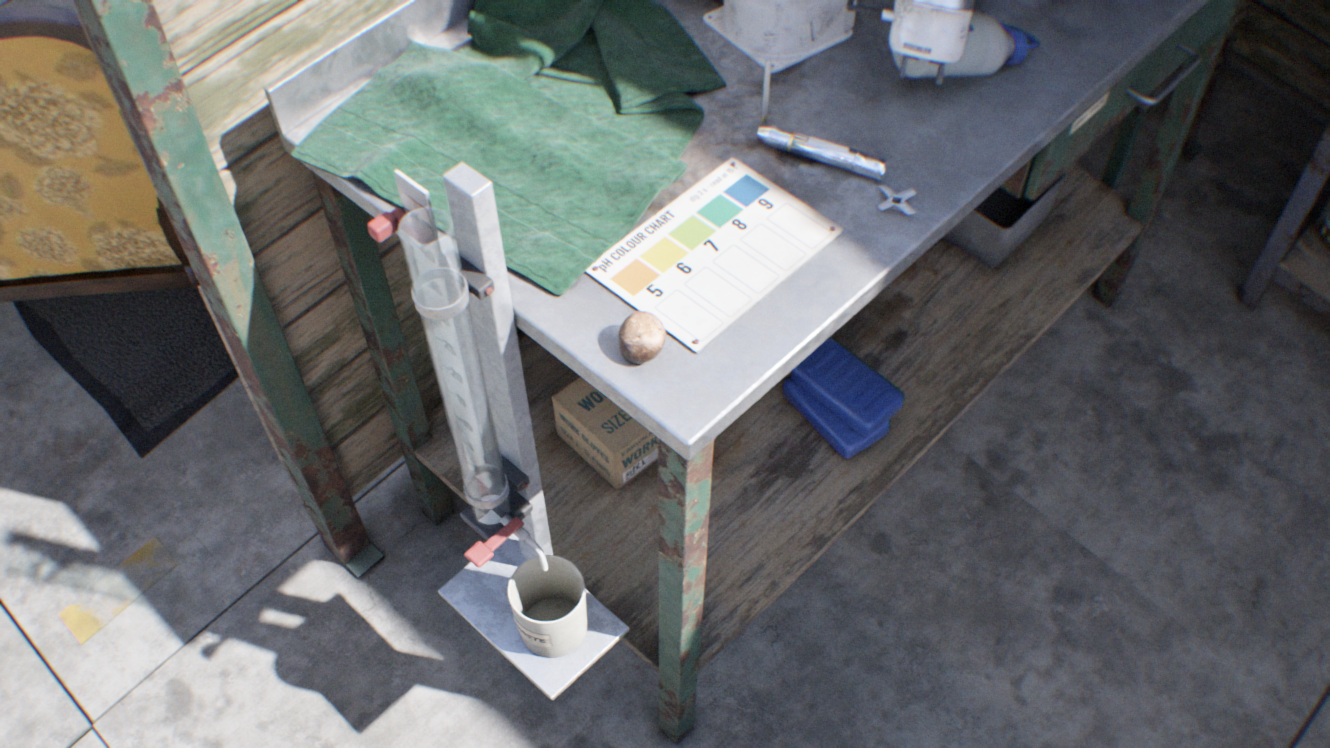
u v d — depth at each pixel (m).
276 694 2.031
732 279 1.212
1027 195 1.454
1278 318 2.236
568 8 1.418
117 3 1.106
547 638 1.558
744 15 1.329
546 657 1.623
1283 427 2.120
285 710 2.016
